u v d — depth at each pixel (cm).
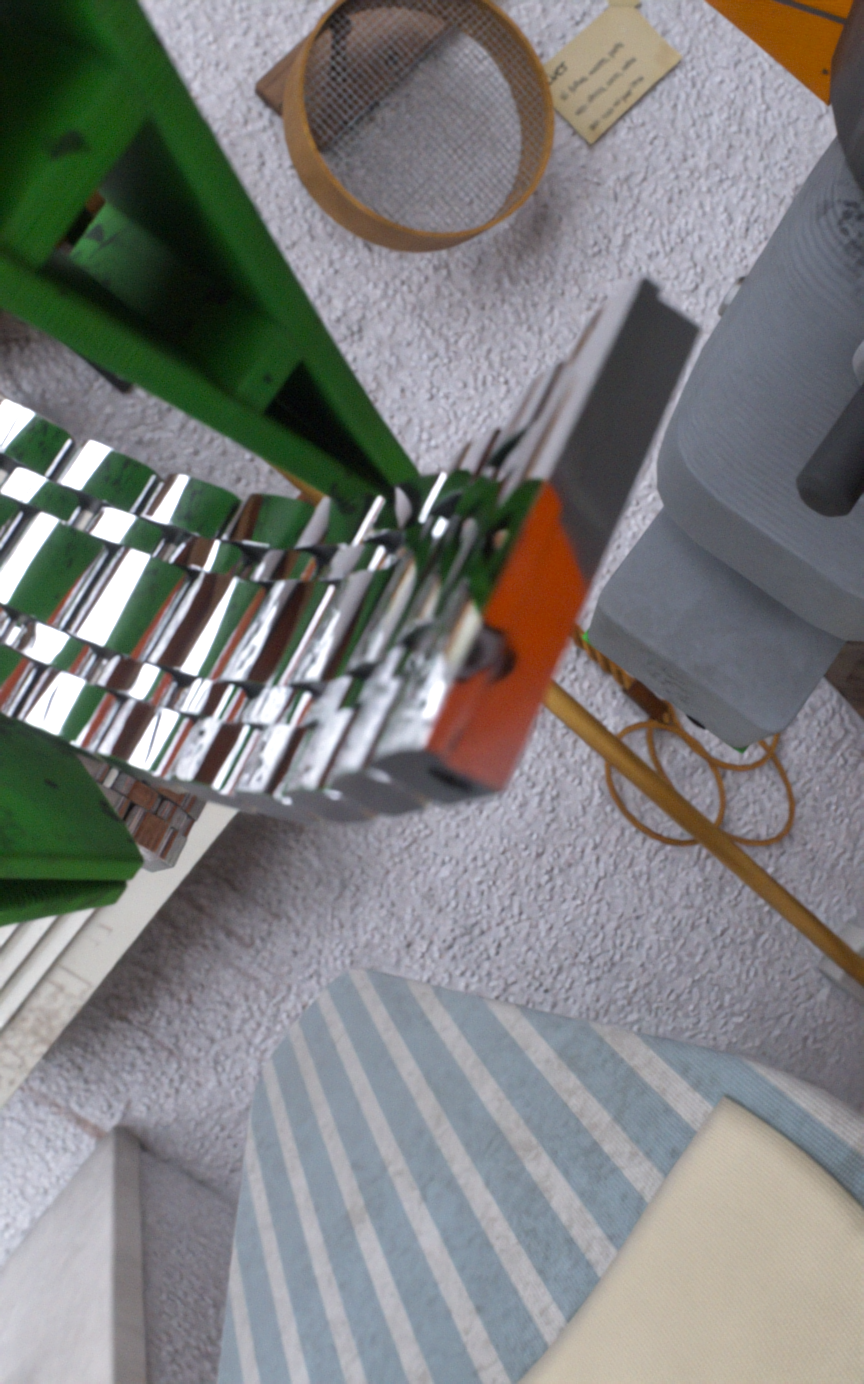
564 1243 36.1
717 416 11.1
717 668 12.8
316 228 86.9
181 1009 89.8
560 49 92.4
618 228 96.3
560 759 99.8
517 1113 43.6
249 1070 92.4
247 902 91.0
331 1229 47.9
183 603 5.9
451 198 81.9
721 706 13.1
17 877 5.6
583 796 101.0
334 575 5.3
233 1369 45.4
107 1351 59.9
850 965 102.5
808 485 9.7
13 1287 79.7
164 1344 65.4
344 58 80.8
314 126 76.4
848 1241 27.6
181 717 5.5
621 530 99.5
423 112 88.8
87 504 6.4
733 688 12.8
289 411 6.7
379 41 77.2
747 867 96.8
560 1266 35.4
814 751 109.7
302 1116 58.1
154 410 84.0
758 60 99.5
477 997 53.1
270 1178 55.9
